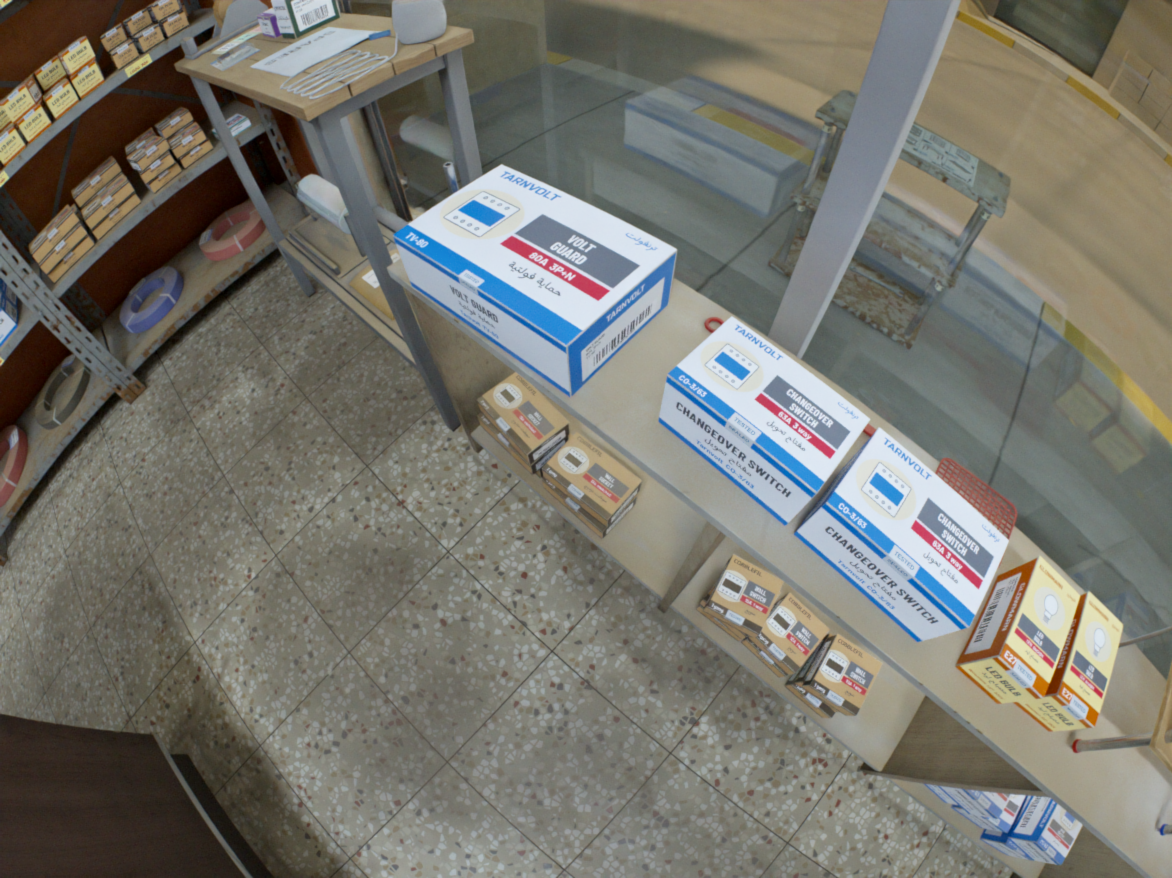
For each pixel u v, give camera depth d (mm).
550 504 1006
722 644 886
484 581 1024
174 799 644
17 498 954
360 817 808
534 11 1806
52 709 807
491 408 946
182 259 1347
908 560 394
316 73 483
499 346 590
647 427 546
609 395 563
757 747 883
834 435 446
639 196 1563
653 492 1014
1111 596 978
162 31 701
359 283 1056
